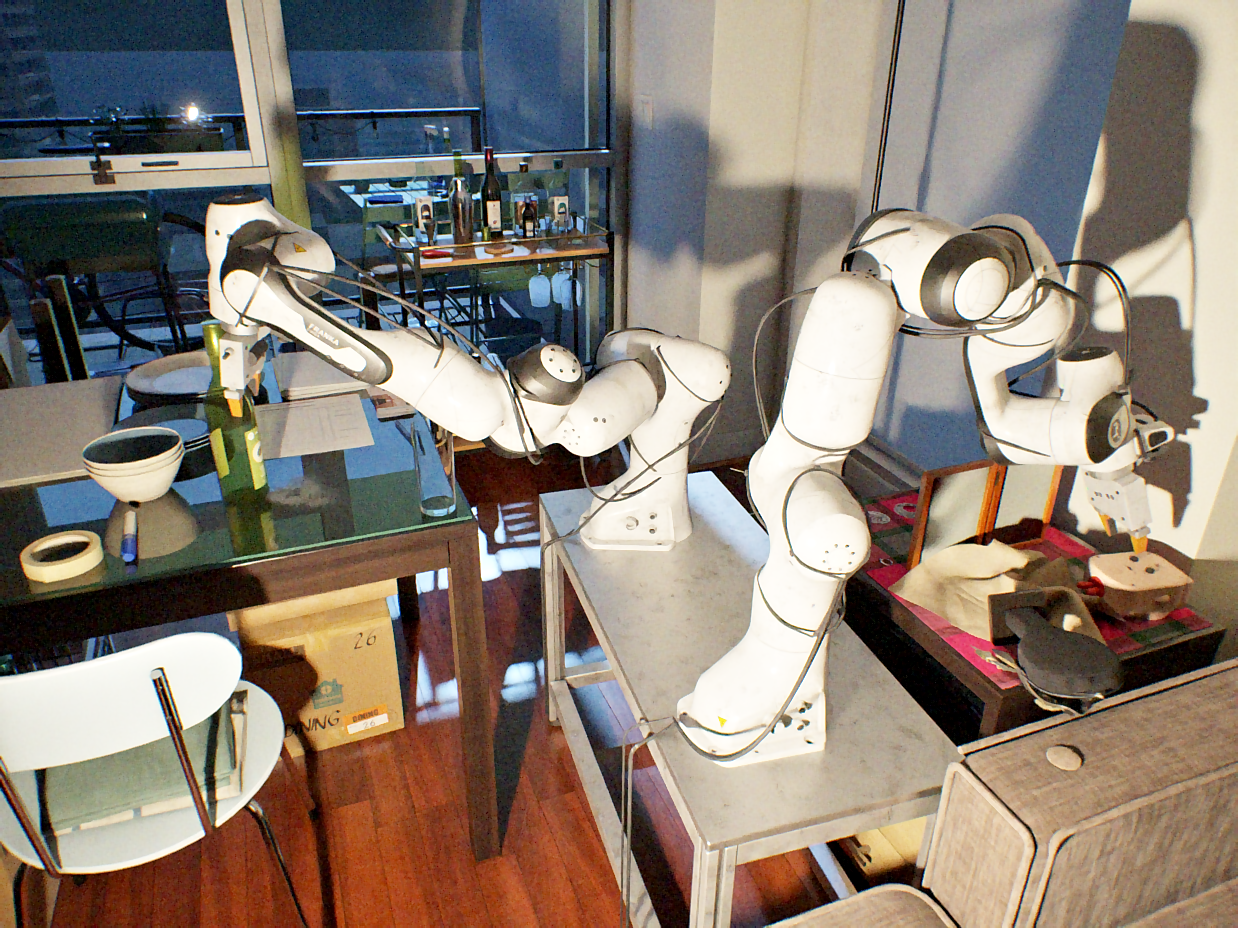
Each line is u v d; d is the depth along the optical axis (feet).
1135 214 4.822
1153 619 4.633
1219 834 3.812
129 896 5.603
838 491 3.550
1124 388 4.052
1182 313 4.662
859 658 4.615
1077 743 3.698
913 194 9.113
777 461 3.762
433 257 9.629
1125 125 4.796
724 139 9.441
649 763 6.630
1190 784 3.504
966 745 3.676
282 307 3.929
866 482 10.160
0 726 3.430
